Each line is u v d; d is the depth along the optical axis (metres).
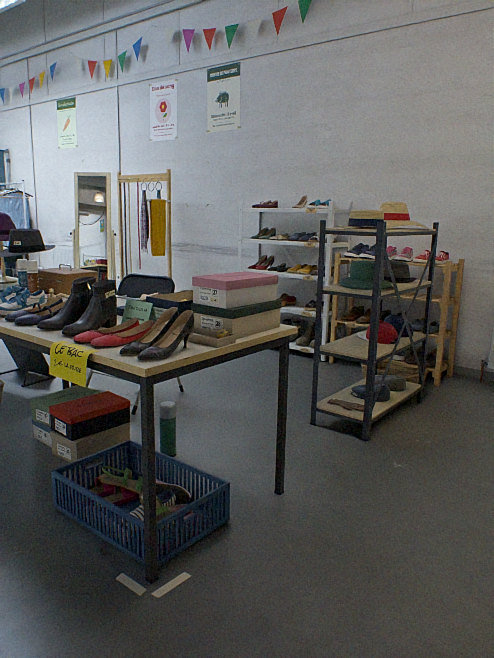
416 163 3.953
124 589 1.659
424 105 3.849
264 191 4.865
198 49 5.086
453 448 2.735
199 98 5.175
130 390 3.525
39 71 6.783
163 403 2.541
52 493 2.082
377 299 2.634
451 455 2.653
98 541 1.899
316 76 4.353
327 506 2.164
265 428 2.945
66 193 6.825
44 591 1.640
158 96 5.518
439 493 2.282
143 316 2.018
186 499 2.118
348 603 1.619
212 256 5.397
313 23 4.293
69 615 1.545
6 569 1.737
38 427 2.708
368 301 4.382
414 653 1.434
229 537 1.941
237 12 4.738
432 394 3.571
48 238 7.257
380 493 2.274
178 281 5.770
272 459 2.572
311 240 4.236
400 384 3.247
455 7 3.599
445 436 2.884
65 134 6.639
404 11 3.829
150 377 1.547
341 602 1.623
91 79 6.157
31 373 3.844
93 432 2.532
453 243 3.877
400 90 3.940
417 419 3.121
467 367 3.953
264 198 4.877
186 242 5.599
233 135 4.986
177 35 5.217
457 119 3.722
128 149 5.943
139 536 1.761
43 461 2.498
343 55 4.177
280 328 2.072
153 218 5.170
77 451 2.454
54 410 2.517
